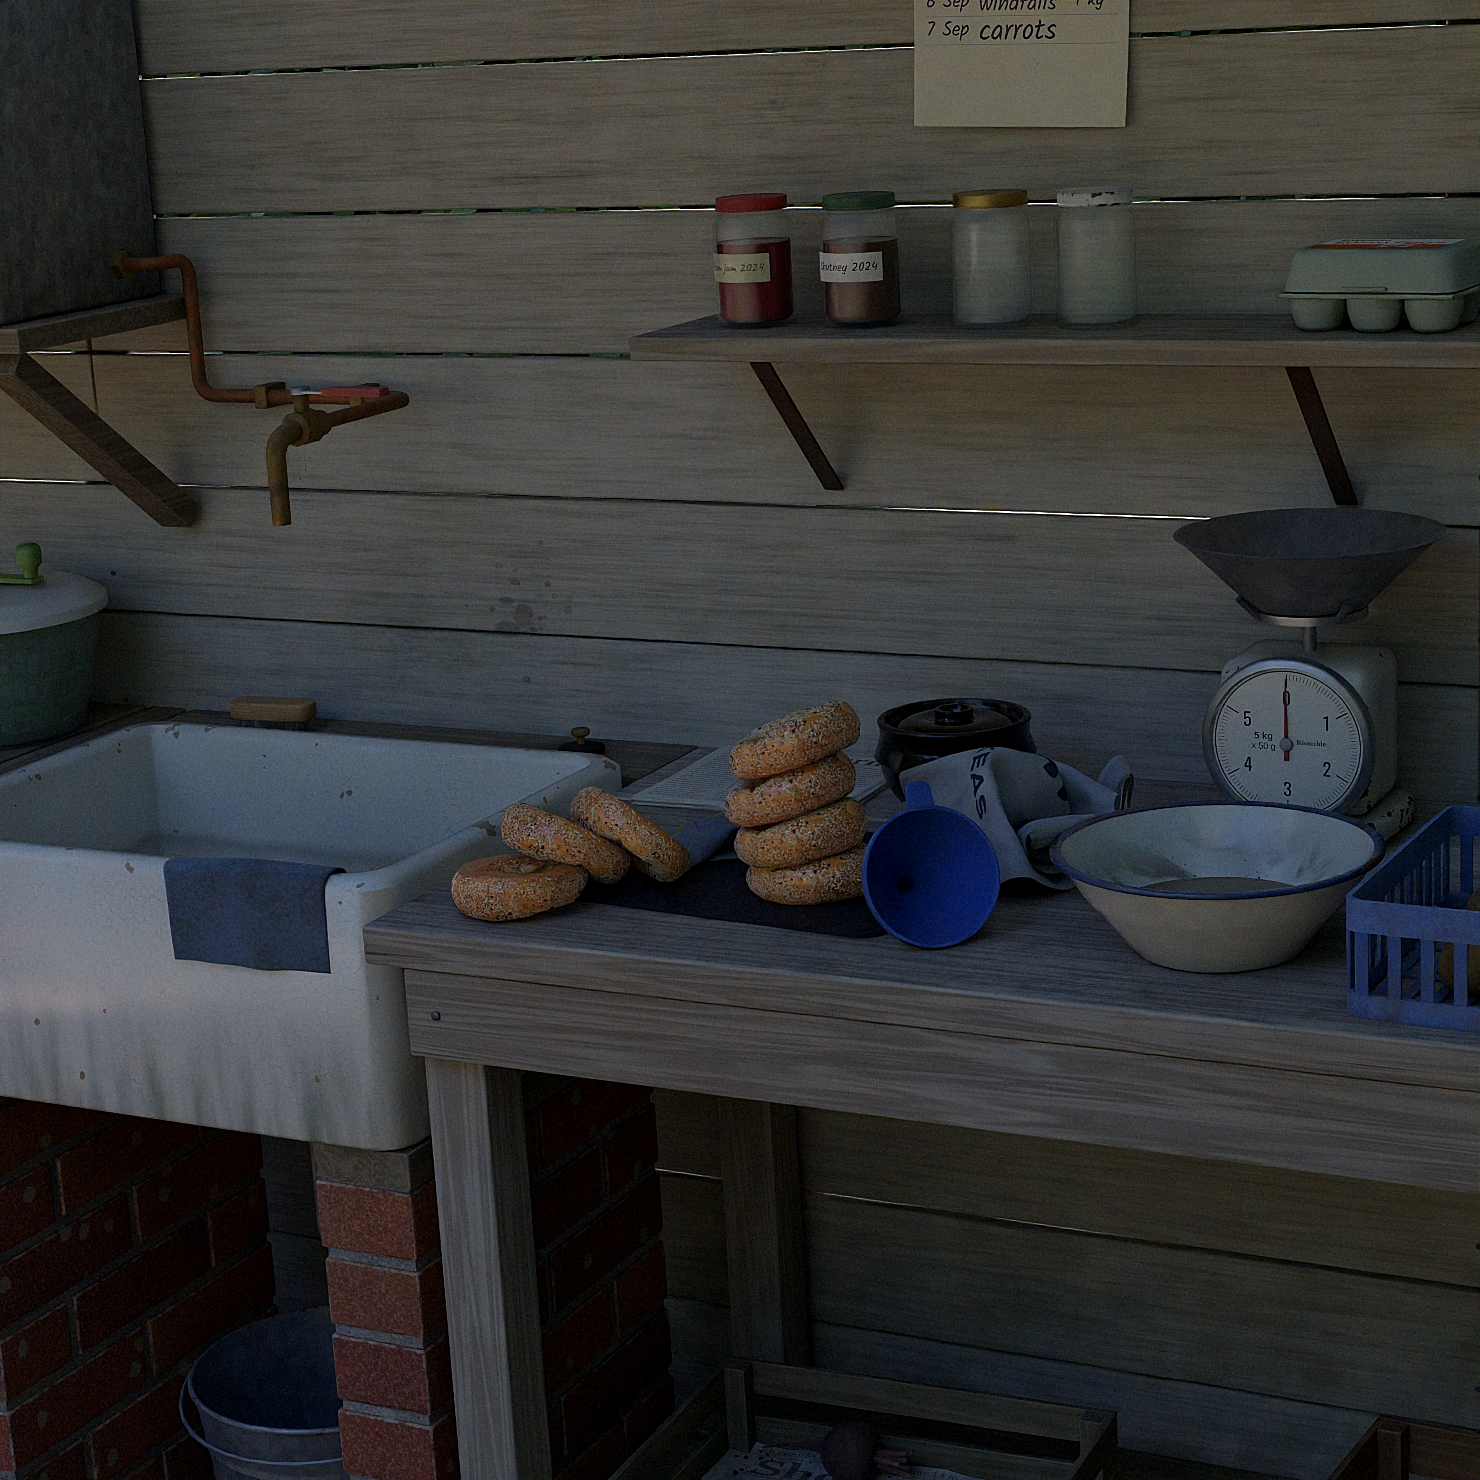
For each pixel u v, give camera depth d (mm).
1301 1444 3043
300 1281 3588
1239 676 2647
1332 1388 3011
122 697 3493
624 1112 3071
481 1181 2662
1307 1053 2252
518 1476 2729
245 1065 2764
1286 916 2320
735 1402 3033
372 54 3134
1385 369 2739
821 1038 2445
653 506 3116
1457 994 2220
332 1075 2721
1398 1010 2245
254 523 3349
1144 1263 3072
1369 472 2768
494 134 3094
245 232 3261
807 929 2533
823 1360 3279
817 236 2960
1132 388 2851
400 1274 2755
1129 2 2762
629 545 3141
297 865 2704
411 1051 2637
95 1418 3157
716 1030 2489
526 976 2555
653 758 3114
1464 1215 2905
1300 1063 2257
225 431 3335
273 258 3253
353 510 3286
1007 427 2918
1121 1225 3075
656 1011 2511
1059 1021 2339
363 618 3314
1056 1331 3138
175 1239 3251
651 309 3062
